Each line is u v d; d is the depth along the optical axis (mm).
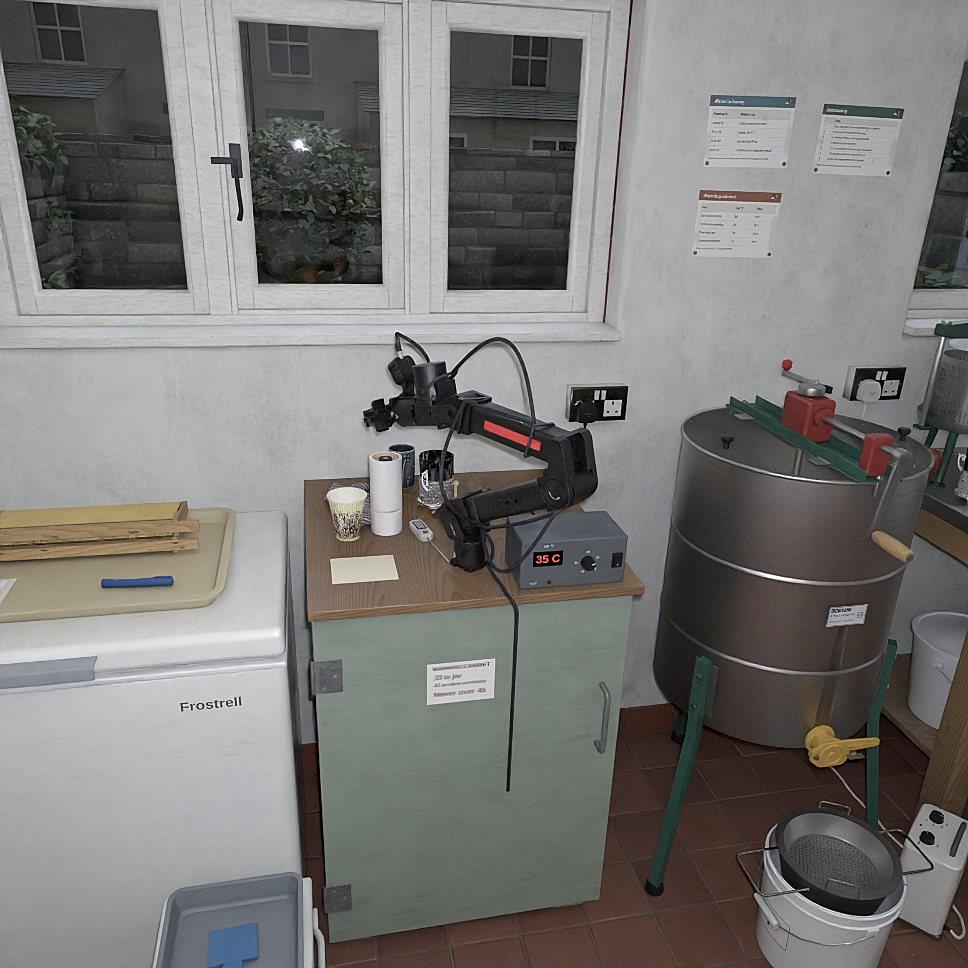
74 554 1587
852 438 1944
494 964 1766
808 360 2133
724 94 1837
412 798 1638
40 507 1862
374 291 1969
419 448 2000
